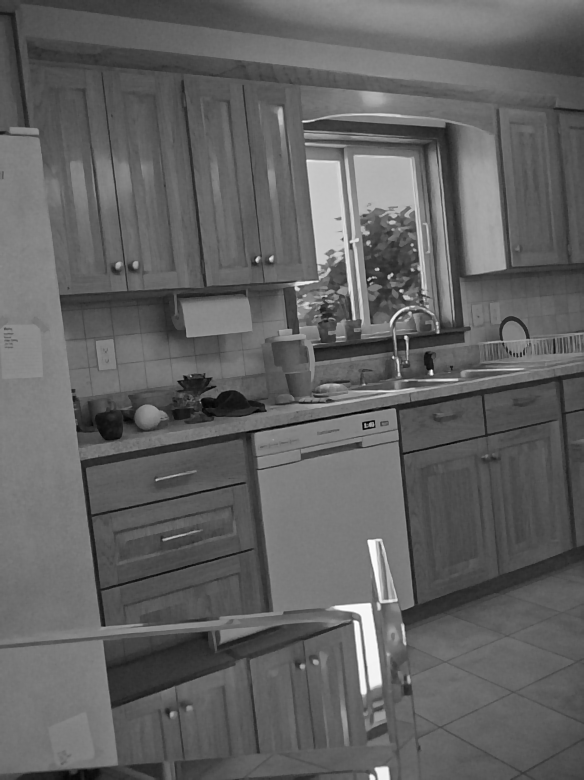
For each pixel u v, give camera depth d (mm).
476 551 3033
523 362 3672
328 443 2631
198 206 2708
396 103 3206
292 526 2559
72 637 1320
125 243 2568
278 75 2886
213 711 1004
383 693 986
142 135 2601
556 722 2159
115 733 974
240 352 3154
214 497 2431
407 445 2847
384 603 936
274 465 2517
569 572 3366
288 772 872
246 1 2883
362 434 2705
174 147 2661
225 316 2881
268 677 1087
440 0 3061
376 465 2745
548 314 4137
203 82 2719
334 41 3374
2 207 1901
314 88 2990
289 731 933
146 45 2950
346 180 3599
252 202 2822
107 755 922
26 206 1931
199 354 3057
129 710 1032
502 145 3506
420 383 3330
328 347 3379
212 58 2721
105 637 1310
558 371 3243
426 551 2905
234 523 2472
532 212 3612
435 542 2920
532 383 3232
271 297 3231
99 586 2247
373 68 3526
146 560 2312
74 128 2480
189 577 2386
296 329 3287
